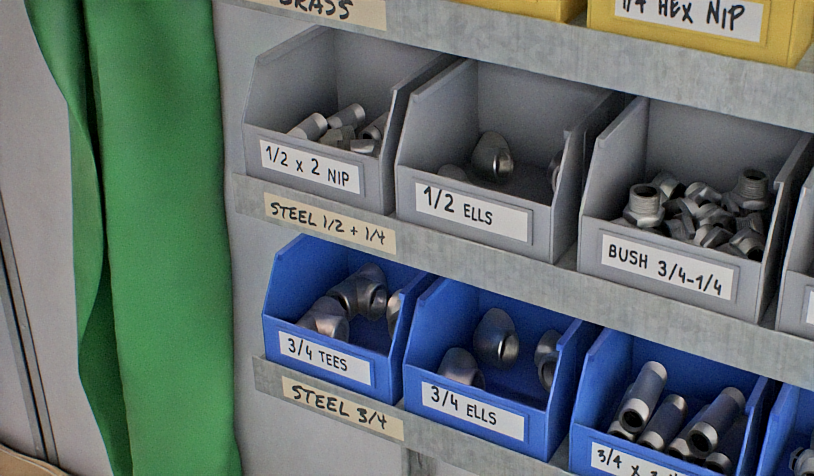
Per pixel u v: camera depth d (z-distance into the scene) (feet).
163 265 4.254
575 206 3.169
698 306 2.931
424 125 3.314
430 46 2.964
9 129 4.980
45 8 3.827
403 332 3.586
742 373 3.556
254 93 3.450
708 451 3.270
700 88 2.655
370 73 3.766
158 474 4.749
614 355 3.536
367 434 4.693
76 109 3.940
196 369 4.512
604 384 3.503
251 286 4.659
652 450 3.202
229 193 4.498
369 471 4.781
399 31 2.991
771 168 3.230
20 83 4.820
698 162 3.330
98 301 4.760
